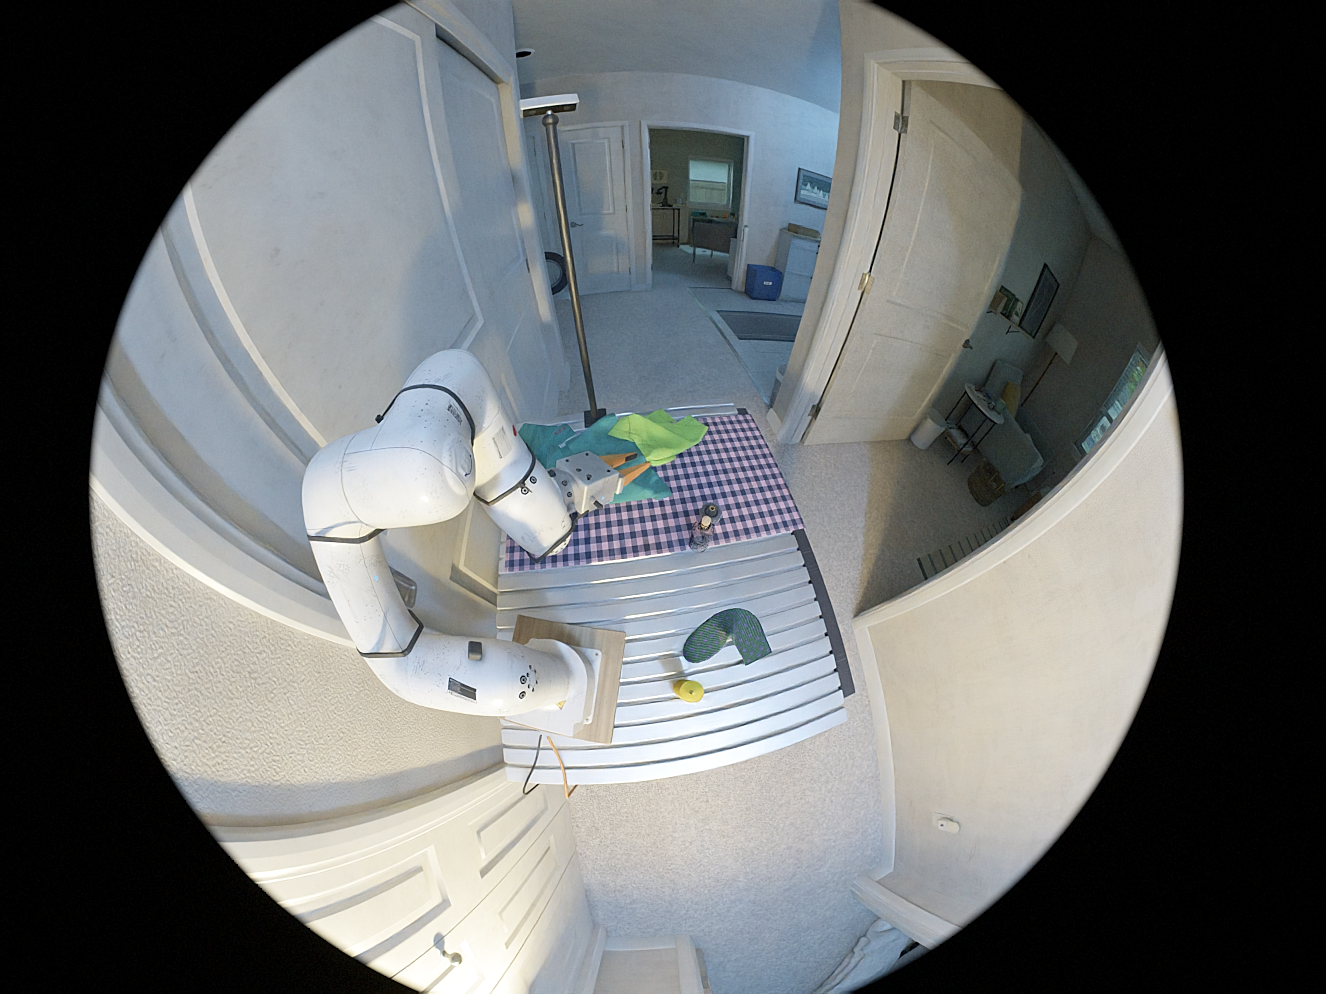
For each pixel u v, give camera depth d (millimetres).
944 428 1439
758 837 610
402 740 237
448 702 196
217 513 82
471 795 292
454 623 477
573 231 2472
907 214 515
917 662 680
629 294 3118
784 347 2373
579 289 3083
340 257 196
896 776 572
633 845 637
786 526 595
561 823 617
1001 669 324
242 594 94
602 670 447
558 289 2730
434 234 404
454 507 181
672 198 4510
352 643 215
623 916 382
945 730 448
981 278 603
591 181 2009
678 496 648
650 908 414
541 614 516
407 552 386
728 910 368
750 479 666
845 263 798
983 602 450
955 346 996
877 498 1460
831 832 546
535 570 567
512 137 670
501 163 711
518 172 842
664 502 641
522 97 1026
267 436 149
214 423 80
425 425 159
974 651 444
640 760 368
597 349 2365
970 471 1541
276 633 126
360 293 258
